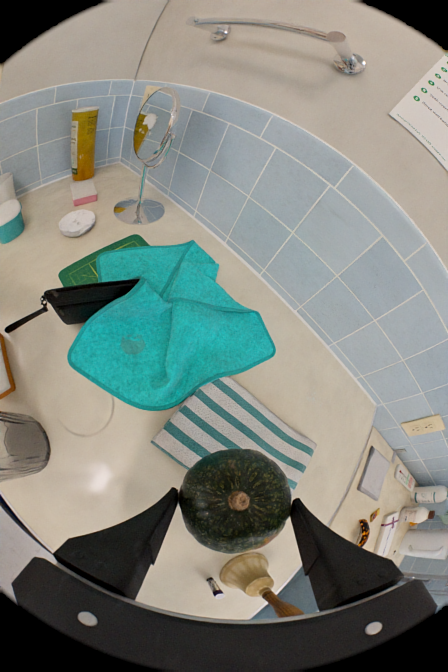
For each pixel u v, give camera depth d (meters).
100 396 0.225
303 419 0.323
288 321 0.410
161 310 0.275
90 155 0.324
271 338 0.370
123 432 0.217
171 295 0.307
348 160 0.199
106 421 0.214
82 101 0.196
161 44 0.129
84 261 0.290
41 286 0.242
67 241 0.293
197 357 0.299
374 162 0.178
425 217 0.174
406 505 0.360
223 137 0.276
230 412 0.267
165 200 0.444
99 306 0.227
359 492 0.338
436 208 0.155
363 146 0.172
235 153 0.288
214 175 0.343
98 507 0.156
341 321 0.367
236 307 0.352
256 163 0.282
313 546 0.054
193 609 0.098
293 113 0.191
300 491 0.260
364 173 0.197
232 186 0.338
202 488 0.088
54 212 0.304
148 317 0.282
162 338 0.290
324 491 0.271
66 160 0.318
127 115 0.327
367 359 0.369
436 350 0.250
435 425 0.299
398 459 0.431
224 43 0.117
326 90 0.136
